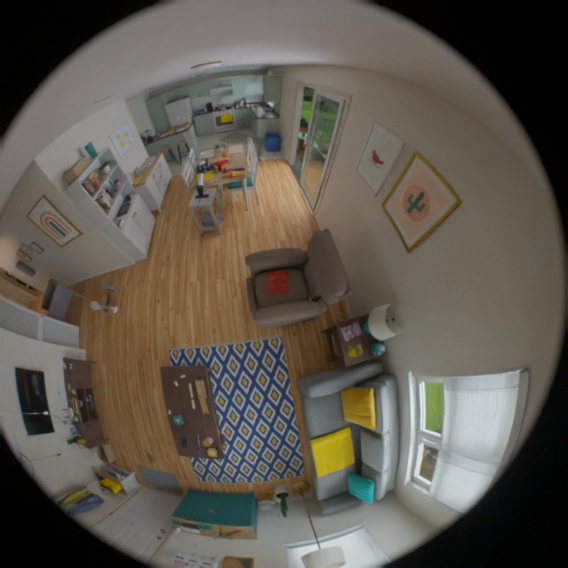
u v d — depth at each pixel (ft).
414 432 2.580
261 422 5.488
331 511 2.148
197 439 3.997
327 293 4.660
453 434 1.208
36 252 3.520
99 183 4.112
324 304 5.487
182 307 7.219
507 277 0.795
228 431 5.285
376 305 5.134
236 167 7.315
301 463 4.652
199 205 6.632
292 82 5.656
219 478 4.224
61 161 1.930
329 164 6.122
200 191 6.533
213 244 8.439
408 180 2.684
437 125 1.150
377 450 2.904
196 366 4.997
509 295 0.757
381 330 3.779
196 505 2.536
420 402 2.824
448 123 0.873
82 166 2.736
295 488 3.995
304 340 6.774
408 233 3.237
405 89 1.163
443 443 1.366
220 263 8.034
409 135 2.002
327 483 3.234
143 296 7.368
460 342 1.891
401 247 3.632
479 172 0.836
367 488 2.231
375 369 4.428
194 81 8.417
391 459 2.652
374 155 3.441
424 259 2.908
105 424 4.529
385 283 4.554
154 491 3.085
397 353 4.066
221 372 6.243
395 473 2.312
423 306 3.080
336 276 4.237
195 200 6.767
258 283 6.093
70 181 2.603
